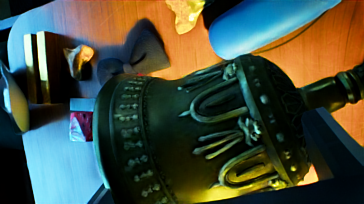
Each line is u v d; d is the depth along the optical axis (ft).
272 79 0.346
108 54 1.397
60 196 1.771
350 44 0.976
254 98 0.334
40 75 1.464
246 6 0.987
